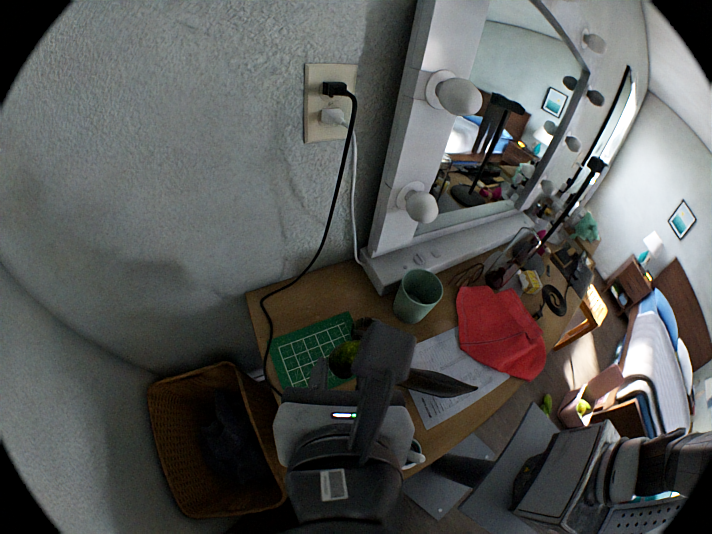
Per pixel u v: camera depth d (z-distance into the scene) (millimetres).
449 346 450
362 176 379
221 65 147
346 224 459
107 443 183
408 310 427
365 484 72
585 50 168
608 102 446
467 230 619
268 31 139
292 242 427
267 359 392
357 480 75
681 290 717
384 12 157
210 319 477
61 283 160
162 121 156
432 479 781
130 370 406
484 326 478
